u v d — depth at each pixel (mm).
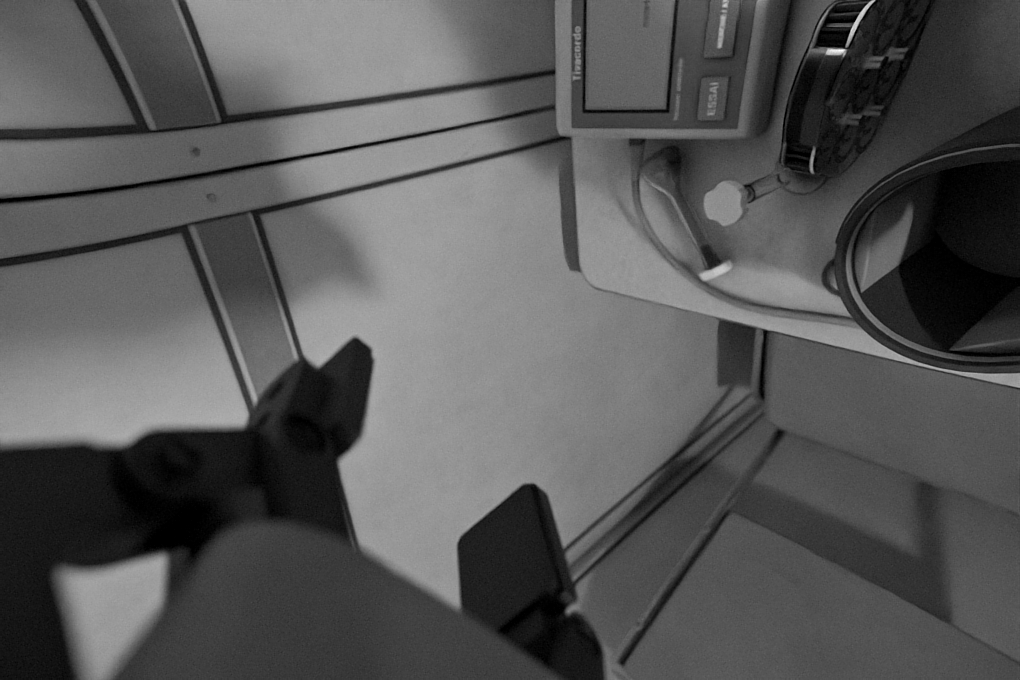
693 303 587
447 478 711
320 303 546
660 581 900
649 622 765
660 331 957
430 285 624
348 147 542
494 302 692
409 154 564
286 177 493
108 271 435
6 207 394
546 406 806
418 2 542
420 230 599
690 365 1051
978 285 393
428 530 711
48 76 397
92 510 76
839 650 684
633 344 913
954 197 408
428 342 640
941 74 393
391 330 605
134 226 433
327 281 545
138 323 455
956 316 361
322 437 109
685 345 1022
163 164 436
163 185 440
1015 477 709
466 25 580
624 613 858
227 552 71
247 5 454
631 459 992
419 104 559
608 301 843
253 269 494
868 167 435
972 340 328
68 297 425
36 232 403
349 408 118
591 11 460
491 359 712
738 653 706
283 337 525
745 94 445
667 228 578
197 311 479
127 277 443
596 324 837
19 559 68
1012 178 388
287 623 66
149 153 429
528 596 143
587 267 679
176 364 478
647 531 991
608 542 970
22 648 64
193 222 458
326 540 81
